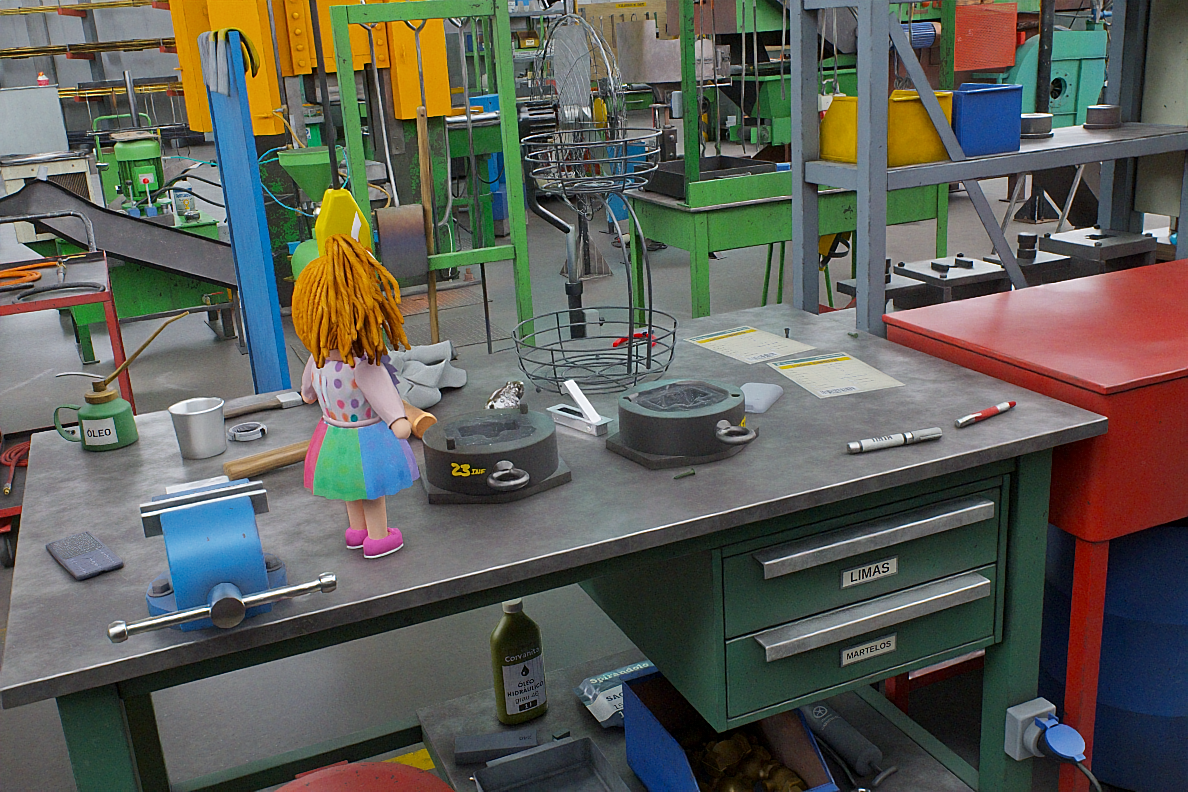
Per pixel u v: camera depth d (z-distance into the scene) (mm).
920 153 2155
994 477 1672
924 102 2106
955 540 1672
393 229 3264
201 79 6428
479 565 1309
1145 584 2043
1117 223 2666
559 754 2026
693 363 2016
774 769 1889
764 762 1929
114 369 5585
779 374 1923
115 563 1358
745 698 1591
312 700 2669
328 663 2822
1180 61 2502
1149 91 2588
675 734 2002
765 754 1934
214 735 2558
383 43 6384
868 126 2072
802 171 2295
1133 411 1692
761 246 7472
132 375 5460
